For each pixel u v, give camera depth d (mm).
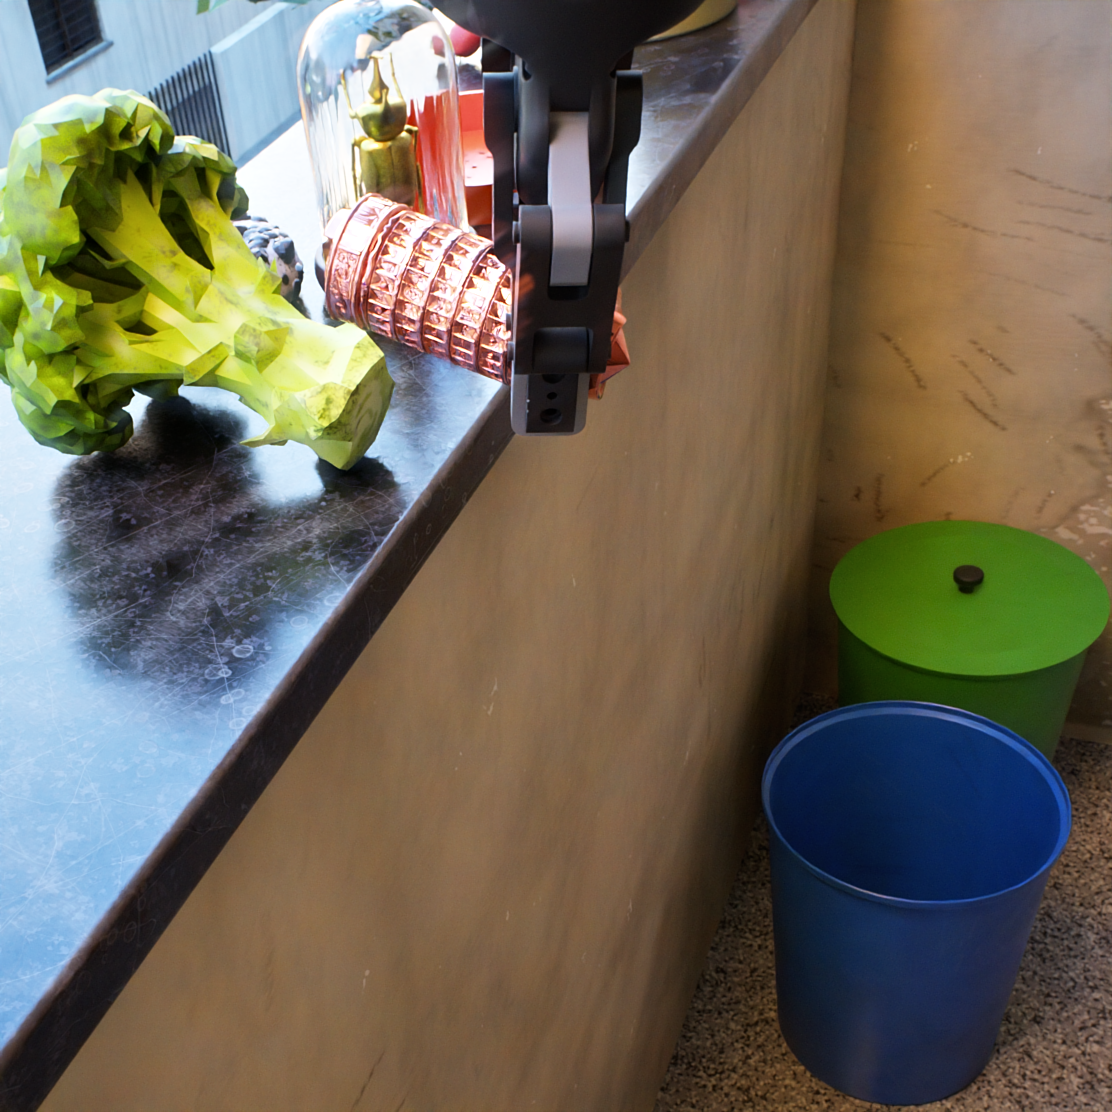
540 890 960
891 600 1525
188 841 492
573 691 950
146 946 480
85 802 498
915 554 1581
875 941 1281
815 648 1850
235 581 588
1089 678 1738
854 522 1723
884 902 1236
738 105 985
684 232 997
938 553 1579
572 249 359
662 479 1062
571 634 924
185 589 586
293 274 756
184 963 546
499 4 347
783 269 1315
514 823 884
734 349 1197
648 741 1166
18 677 552
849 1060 1407
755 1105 1447
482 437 671
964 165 1449
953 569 1555
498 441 690
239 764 515
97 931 455
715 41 1016
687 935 1463
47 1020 436
